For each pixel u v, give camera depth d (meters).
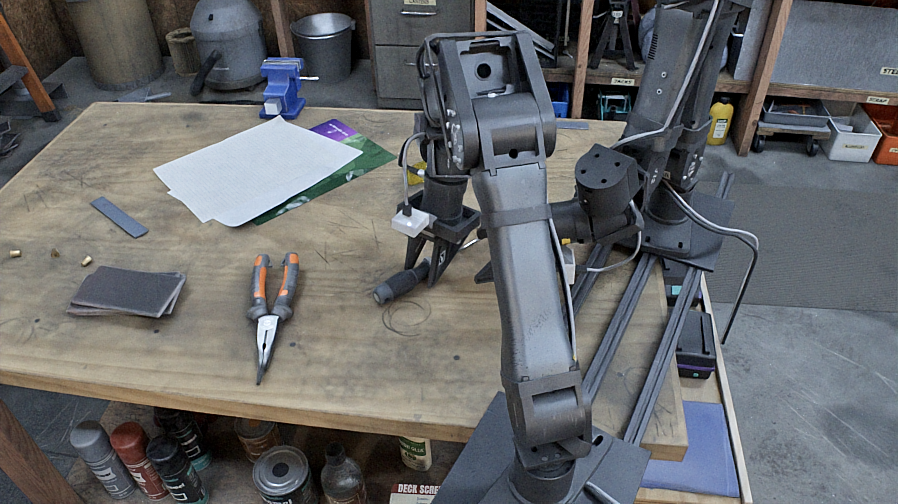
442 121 0.611
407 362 0.835
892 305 1.975
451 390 0.800
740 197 2.425
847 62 2.405
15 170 2.705
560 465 0.618
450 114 0.587
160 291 0.910
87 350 0.858
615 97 2.715
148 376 0.823
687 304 0.872
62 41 3.519
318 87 3.189
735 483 0.899
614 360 0.829
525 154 0.578
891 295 2.010
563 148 1.214
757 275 2.099
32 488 1.186
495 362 0.832
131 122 1.338
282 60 1.319
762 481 1.544
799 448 1.608
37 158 1.243
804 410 1.696
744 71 2.498
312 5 3.258
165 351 0.855
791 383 1.766
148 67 3.269
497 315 0.894
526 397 0.574
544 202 0.578
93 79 3.280
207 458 1.364
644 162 0.803
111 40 3.078
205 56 3.020
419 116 0.868
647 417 0.738
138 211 1.096
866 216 2.324
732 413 0.982
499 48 0.608
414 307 0.909
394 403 0.787
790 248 2.197
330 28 3.272
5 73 2.757
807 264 2.133
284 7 2.942
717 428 0.967
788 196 2.427
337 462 1.119
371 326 0.884
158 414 1.233
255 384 0.812
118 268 0.949
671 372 0.812
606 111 2.752
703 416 0.986
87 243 1.033
